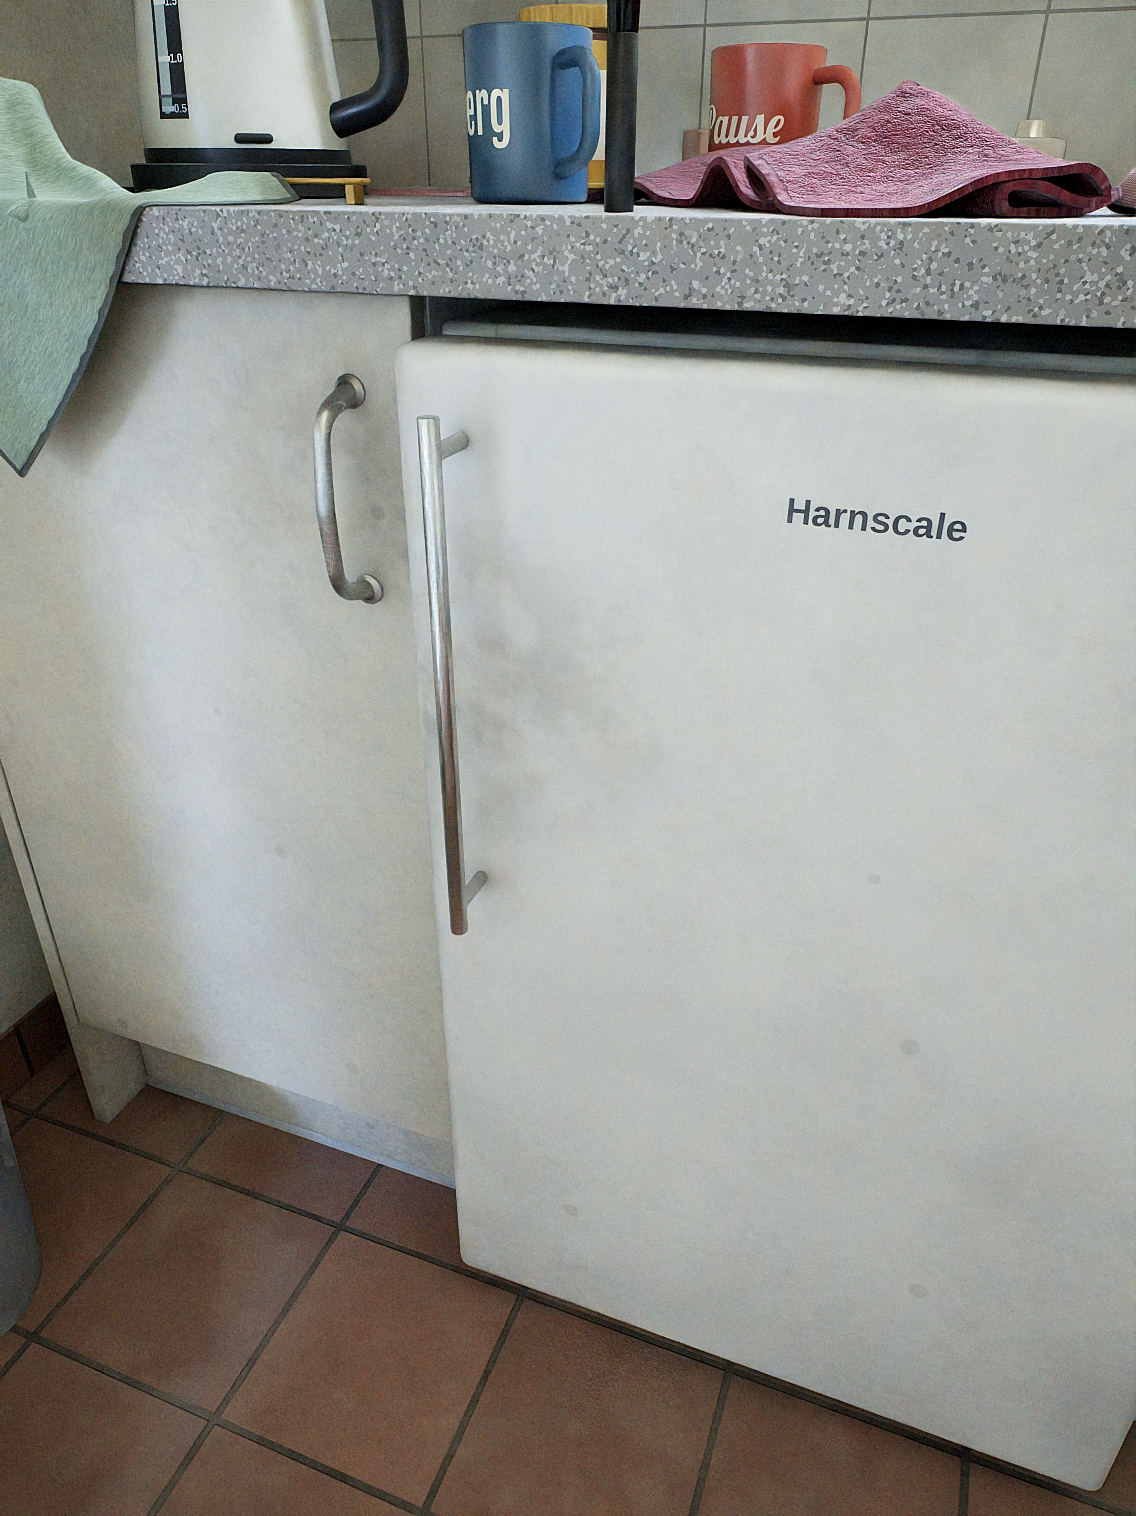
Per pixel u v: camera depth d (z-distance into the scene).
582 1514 0.827
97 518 0.763
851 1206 0.752
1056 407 0.475
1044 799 0.561
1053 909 0.588
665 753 0.633
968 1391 0.797
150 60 0.750
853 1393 0.847
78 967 1.041
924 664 0.551
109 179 0.673
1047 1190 0.681
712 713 0.609
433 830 0.732
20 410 0.689
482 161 0.665
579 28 0.633
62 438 0.741
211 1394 0.906
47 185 0.672
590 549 0.589
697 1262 0.842
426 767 0.709
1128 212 0.538
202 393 0.682
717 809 0.638
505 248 0.530
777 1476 0.851
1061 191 0.492
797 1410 0.897
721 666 0.593
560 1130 0.829
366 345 0.625
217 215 0.578
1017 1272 0.723
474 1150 0.880
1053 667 0.528
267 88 0.749
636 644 0.606
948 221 0.457
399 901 0.833
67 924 1.014
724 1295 0.849
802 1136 0.737
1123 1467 0.858
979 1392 0.793
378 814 0.798
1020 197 0.511
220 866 0.892
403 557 0.684
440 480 0.560
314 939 0.892
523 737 0.666
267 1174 1.106
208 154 0.759
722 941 0.683
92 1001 1.060
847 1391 0.849
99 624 0.812
